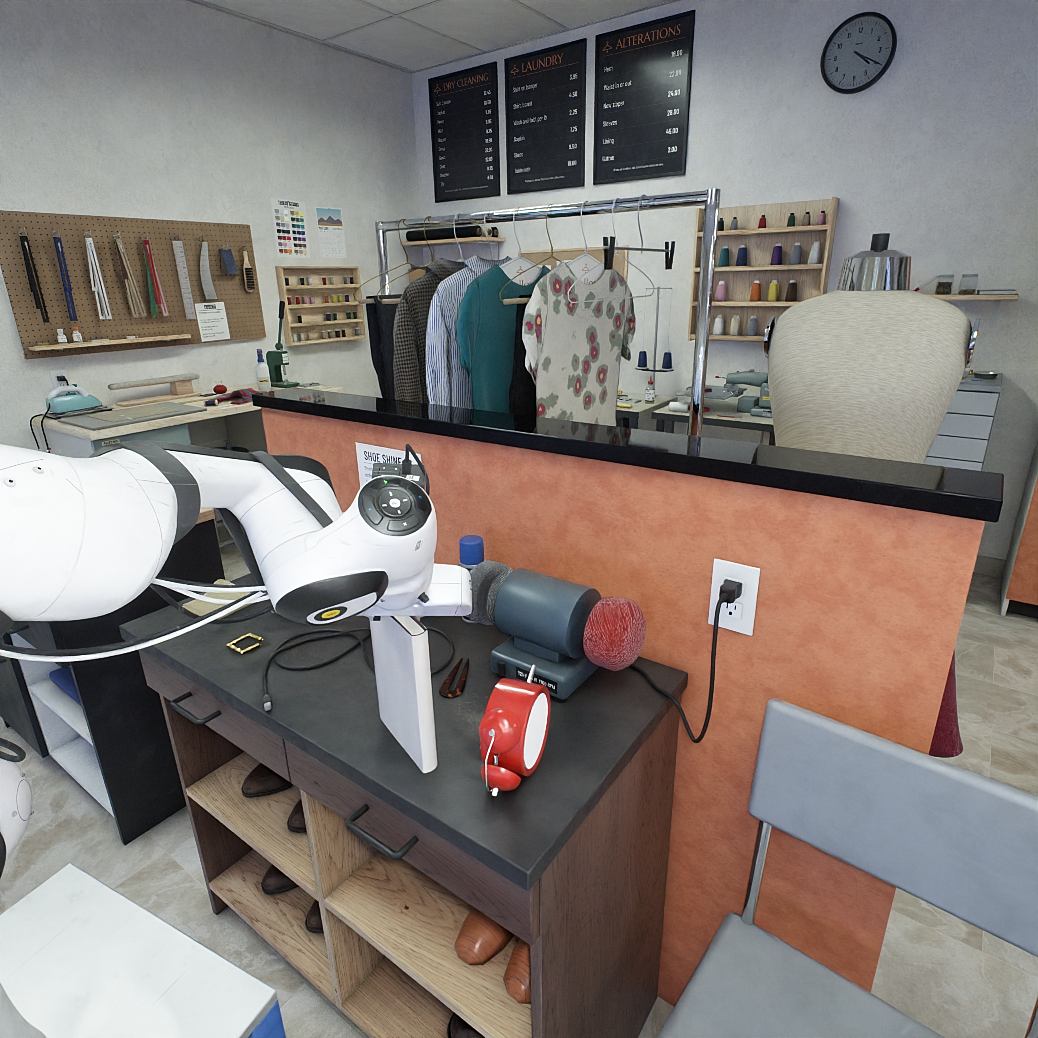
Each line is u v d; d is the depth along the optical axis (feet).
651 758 3.435
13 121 9.008
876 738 2.858
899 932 4.929
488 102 13.512
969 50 9.001
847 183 10.271
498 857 2.478
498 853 2.484
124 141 10.146
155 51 10.267
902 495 2.681
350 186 13.679
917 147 9.634
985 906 2.646
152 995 2.407
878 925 3.366
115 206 10.208
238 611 4.370
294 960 4.464
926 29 9.200
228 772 4.888
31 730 6.461
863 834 2.916
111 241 10.183
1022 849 2.537
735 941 3.345
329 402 4.822
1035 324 9.423
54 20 9.171
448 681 3.533
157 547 1.463
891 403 3.659
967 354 3.598
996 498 2.500
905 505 2.685
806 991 3.105
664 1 10.940
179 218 11.017
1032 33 8.596
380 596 2.152
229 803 4.595
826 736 2.960
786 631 3.201
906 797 2.780
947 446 9.234
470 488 4.187
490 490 4.090
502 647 3.569
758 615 3.264
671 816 3.983
